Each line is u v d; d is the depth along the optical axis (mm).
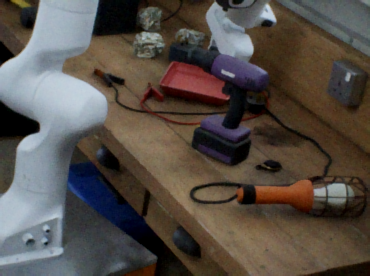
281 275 1777
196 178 2070
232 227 1906
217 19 2413
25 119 3885
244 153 2174
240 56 2322
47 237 2037
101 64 2578
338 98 2340
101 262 2057
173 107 2394
